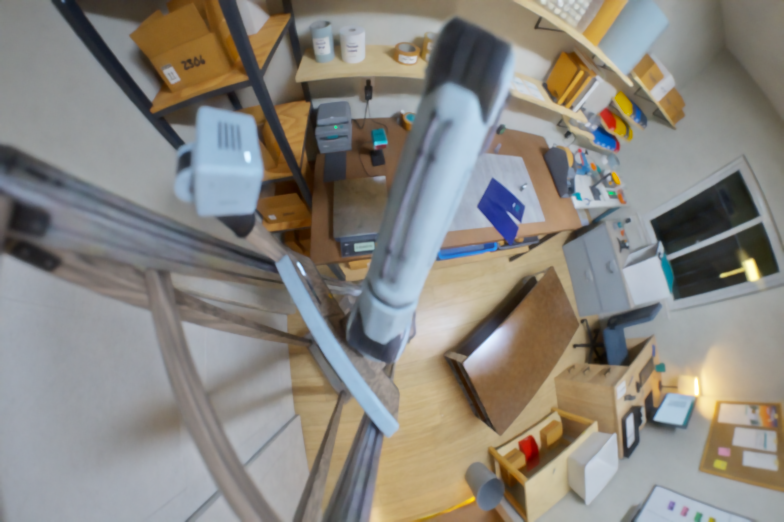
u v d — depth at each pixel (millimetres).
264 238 324
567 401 1466
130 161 244
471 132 203
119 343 208
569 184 1160
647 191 1345
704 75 575
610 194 1342
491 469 1307
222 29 285
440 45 165
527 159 1247
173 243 157
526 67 901
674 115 832
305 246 1440
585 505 688
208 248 219
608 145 1355
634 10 385
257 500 114
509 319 1342
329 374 1245
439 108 194
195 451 351
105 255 79
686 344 921
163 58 222
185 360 139
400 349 358
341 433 1245
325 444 441
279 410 1011
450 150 207
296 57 652
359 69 650
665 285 1021
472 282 1857
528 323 1358
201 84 322
